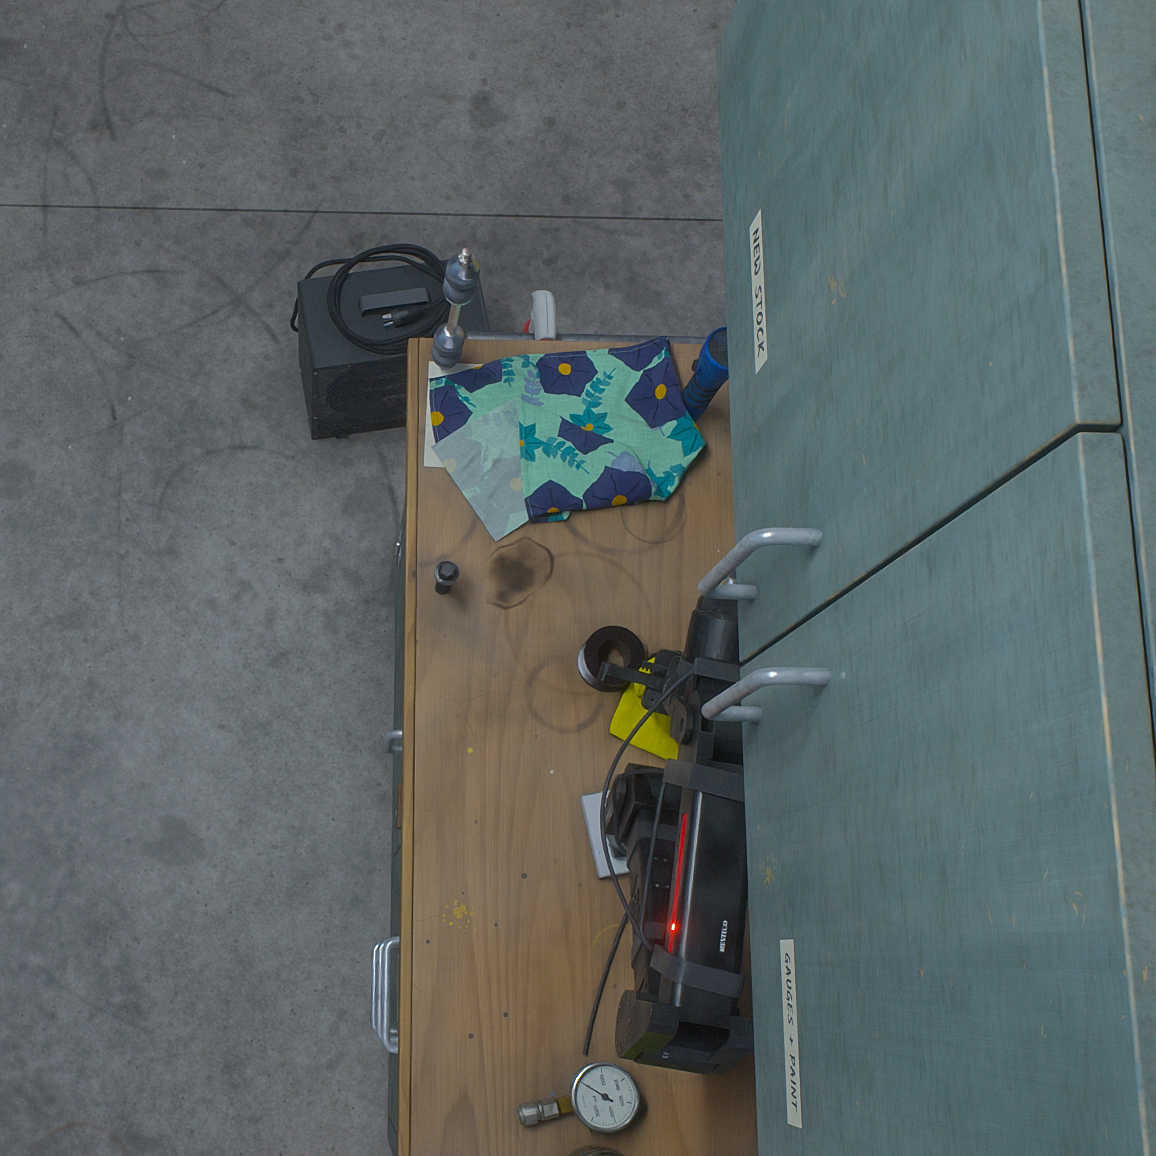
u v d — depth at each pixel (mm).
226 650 2364
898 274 677
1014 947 547
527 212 2532
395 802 2118
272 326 2487
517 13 2617
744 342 932
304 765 2322
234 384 2464
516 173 2548
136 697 2347
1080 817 502
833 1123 736
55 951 2260
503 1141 1338
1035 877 533
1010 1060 549
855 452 728
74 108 2579
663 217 2529
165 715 2341
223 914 2272
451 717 1424
